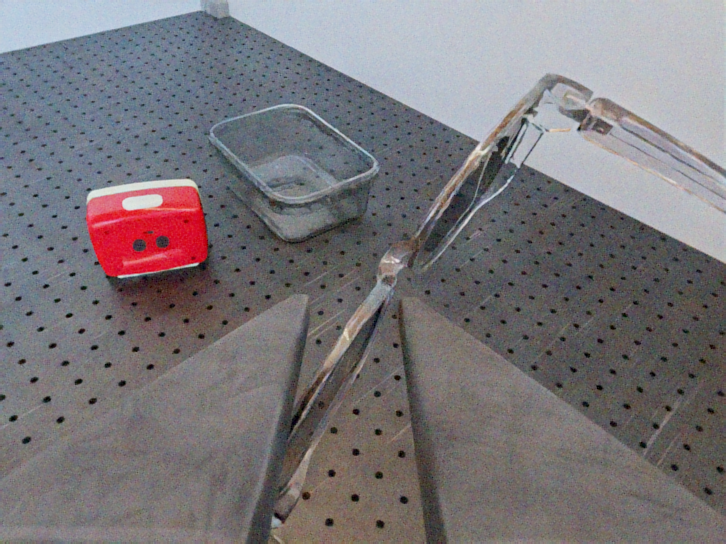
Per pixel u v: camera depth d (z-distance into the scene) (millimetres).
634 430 459
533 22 661
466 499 71
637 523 68
